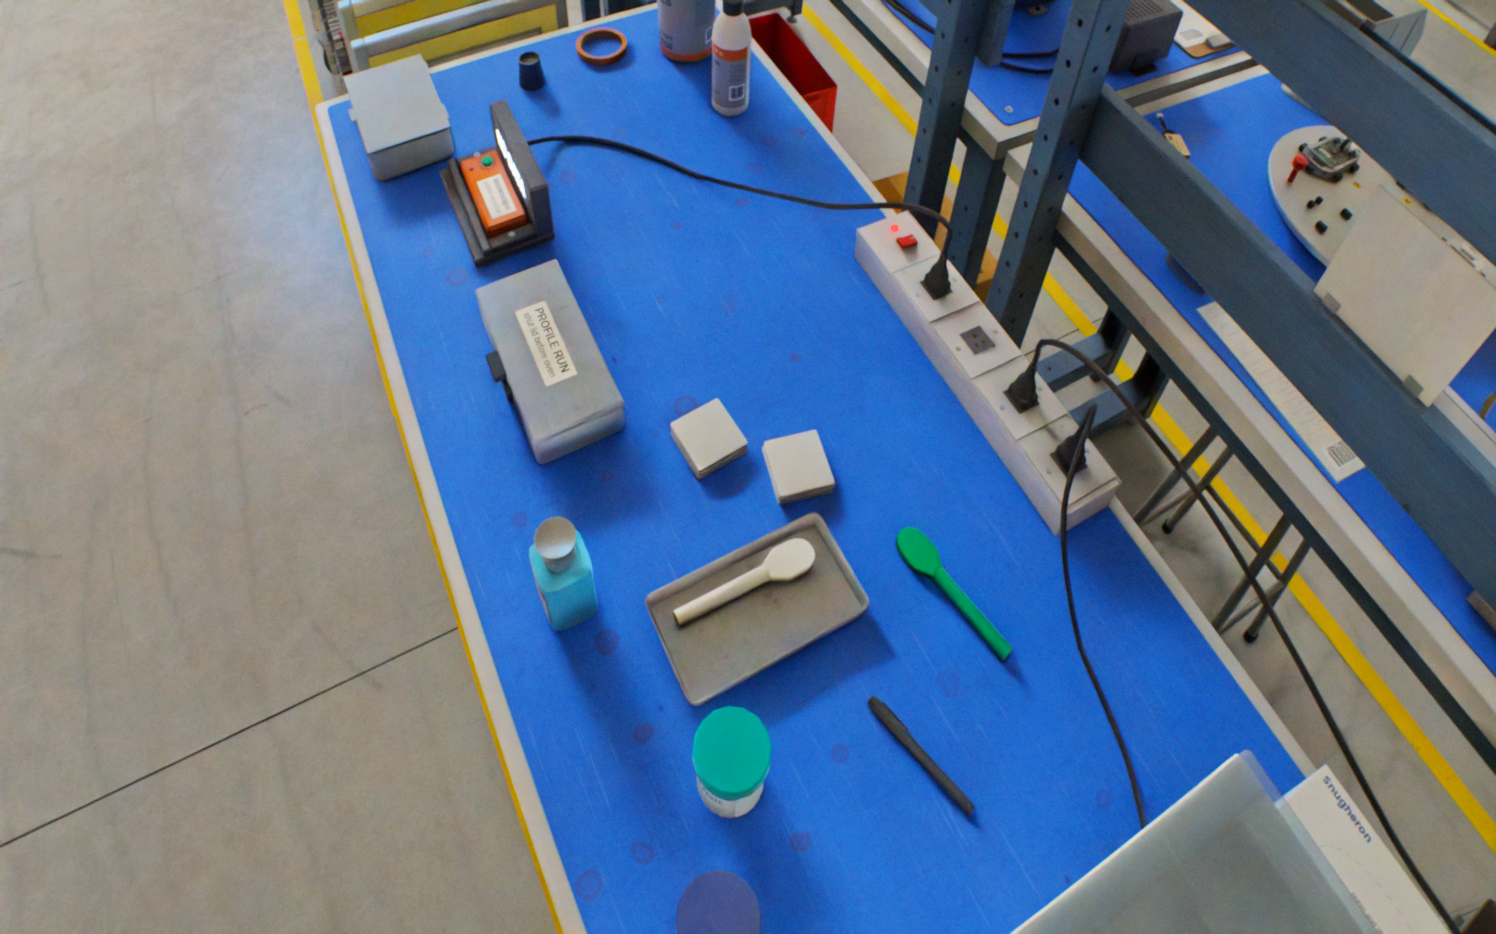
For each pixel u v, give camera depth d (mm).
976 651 920
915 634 928
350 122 1348
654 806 818
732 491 1012
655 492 1005
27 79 2835
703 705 874
